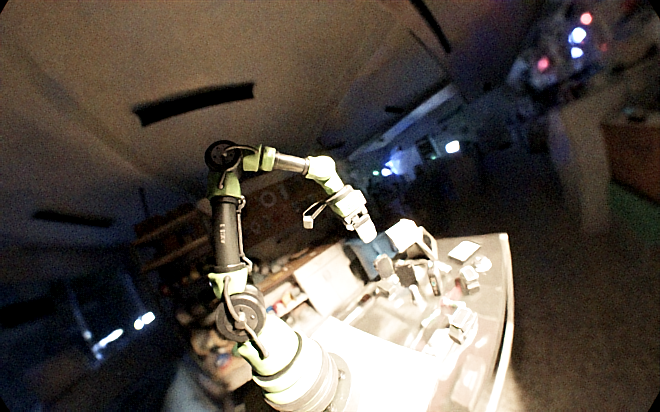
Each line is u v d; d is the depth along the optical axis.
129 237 1.921
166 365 0.459
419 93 3.126
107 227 1.190
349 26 0.982
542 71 0.734
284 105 1.801
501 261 0.915
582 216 0.406
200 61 0.715
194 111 1.085
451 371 0.325
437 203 1.970
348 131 3.825
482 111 3.669
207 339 1.085
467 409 0.165
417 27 0.670
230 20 0.567
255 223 1.993
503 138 3.456
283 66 1.198
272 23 0.729
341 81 1.770
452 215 2.303
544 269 0.542
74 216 0.625
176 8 0.321
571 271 0.363
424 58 1.771
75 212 0.646
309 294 1.562
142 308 1.847
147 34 0.331
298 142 3.092
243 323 0.147
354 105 2.635
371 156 7.624
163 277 1.218
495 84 2.628
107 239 1.405
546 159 1.410
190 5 0.352
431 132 5.496
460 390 0.215
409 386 0.149
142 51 0.385
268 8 0.604
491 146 3.925
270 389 0.128
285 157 0.272
